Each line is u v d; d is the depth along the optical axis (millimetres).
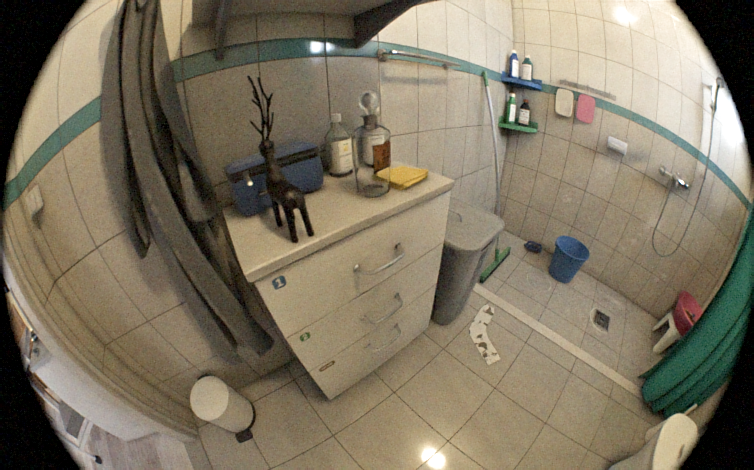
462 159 1234
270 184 400
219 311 484
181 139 324
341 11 455
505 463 539
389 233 556
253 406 787
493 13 847
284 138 596
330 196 568
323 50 527
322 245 430
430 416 785
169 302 522
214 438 604
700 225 420
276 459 597
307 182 559
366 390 904
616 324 943
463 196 1417
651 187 753
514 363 937
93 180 248
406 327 880
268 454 609
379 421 780
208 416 530
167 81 252
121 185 249
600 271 1260
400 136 874
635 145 764
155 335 503
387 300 687
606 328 944
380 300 662
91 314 295
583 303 1153
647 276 900
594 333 950
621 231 1043
